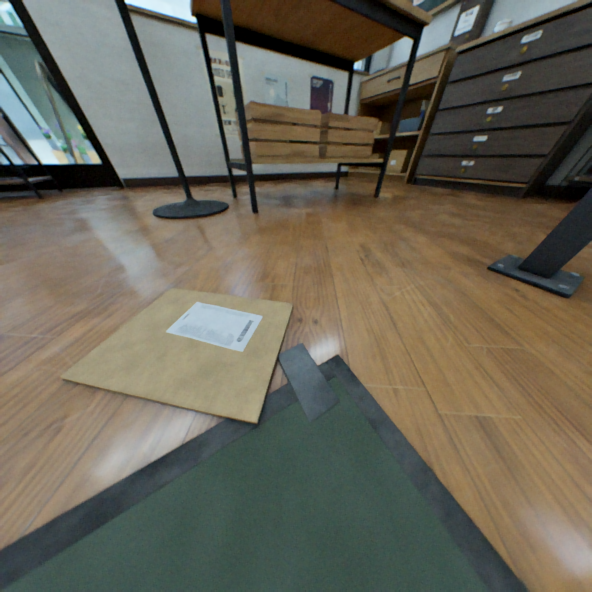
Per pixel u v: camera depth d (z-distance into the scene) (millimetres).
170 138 762
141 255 511
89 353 253
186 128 1543
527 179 1210
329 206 1034
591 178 1059
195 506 143
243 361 244
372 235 655
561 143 1082
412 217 857
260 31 861
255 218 823
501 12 1331
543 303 354
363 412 196
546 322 313
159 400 204
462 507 146
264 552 127
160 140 1506
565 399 213
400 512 141
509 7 1297
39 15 1014
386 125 2051
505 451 175
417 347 270
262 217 837
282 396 209
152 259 491
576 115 1054
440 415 199
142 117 1393
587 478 160
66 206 986
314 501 146
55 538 131
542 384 227
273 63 1589
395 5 707
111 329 293
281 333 282
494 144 1289
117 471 162
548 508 146
